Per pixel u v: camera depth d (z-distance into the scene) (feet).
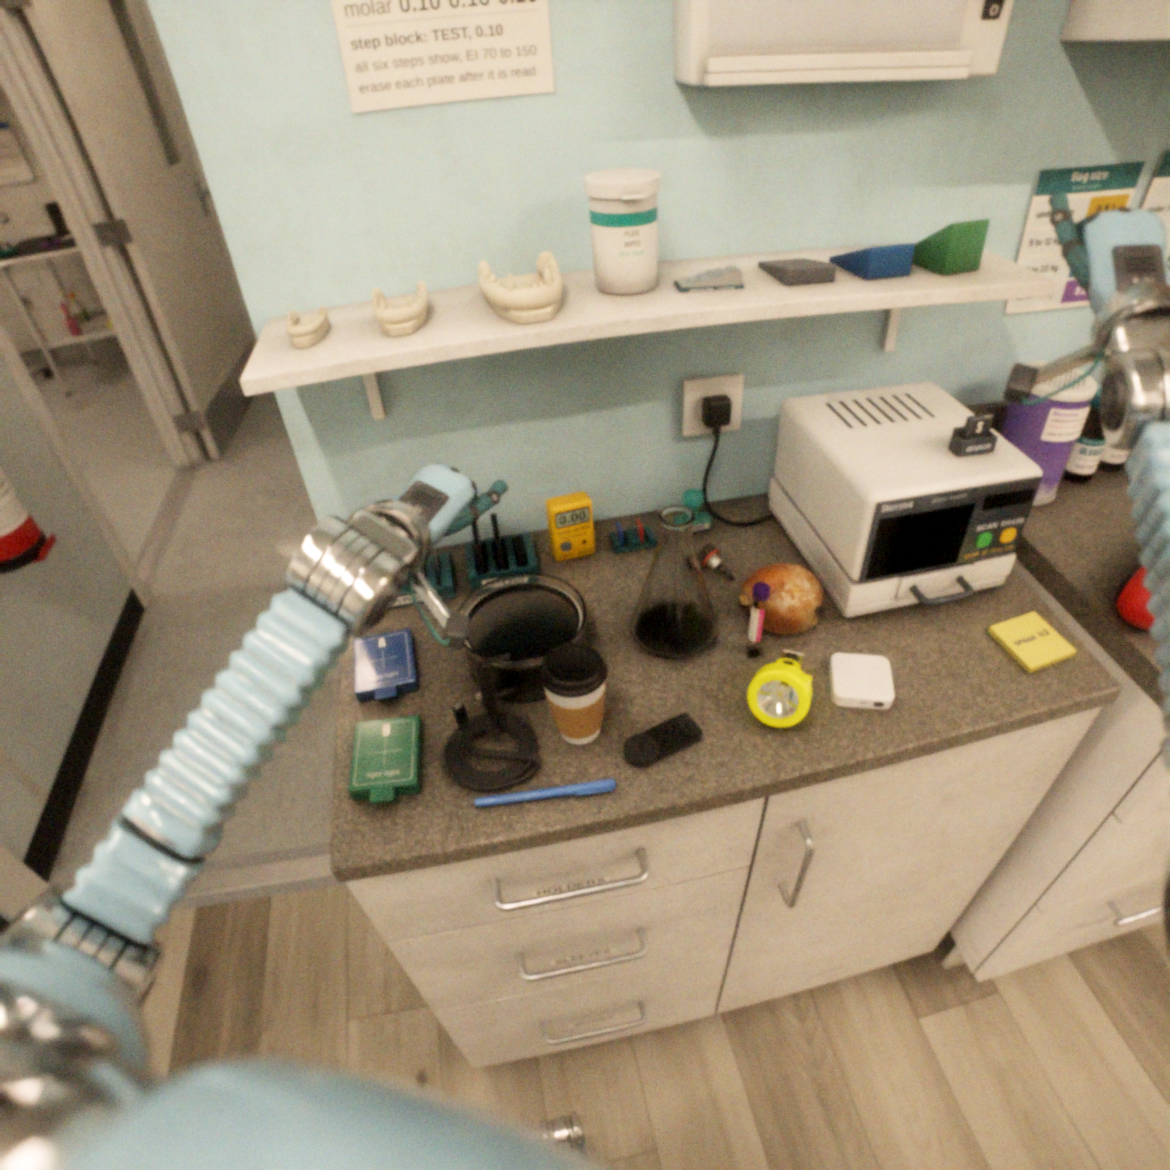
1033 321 3.251
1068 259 1.626
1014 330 3.266
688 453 3.391
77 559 6.661
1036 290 2.484
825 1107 3.903
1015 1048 4.026
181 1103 0.462
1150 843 3.087
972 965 4.093
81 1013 0.735
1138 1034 4.008
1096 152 2.756
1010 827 3.190
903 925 3.752
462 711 2.330
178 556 8.623
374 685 2.718
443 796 2.397
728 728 2.533
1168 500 1.216
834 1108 3.894
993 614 2.855
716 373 3.147
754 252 2.817
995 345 3.304
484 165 2.429
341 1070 0.556
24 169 12.213
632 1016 3.791
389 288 2.647
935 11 2.147
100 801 5.899
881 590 2.789
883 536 2.587
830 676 2.654
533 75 2.259
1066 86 2.564
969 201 2.811
